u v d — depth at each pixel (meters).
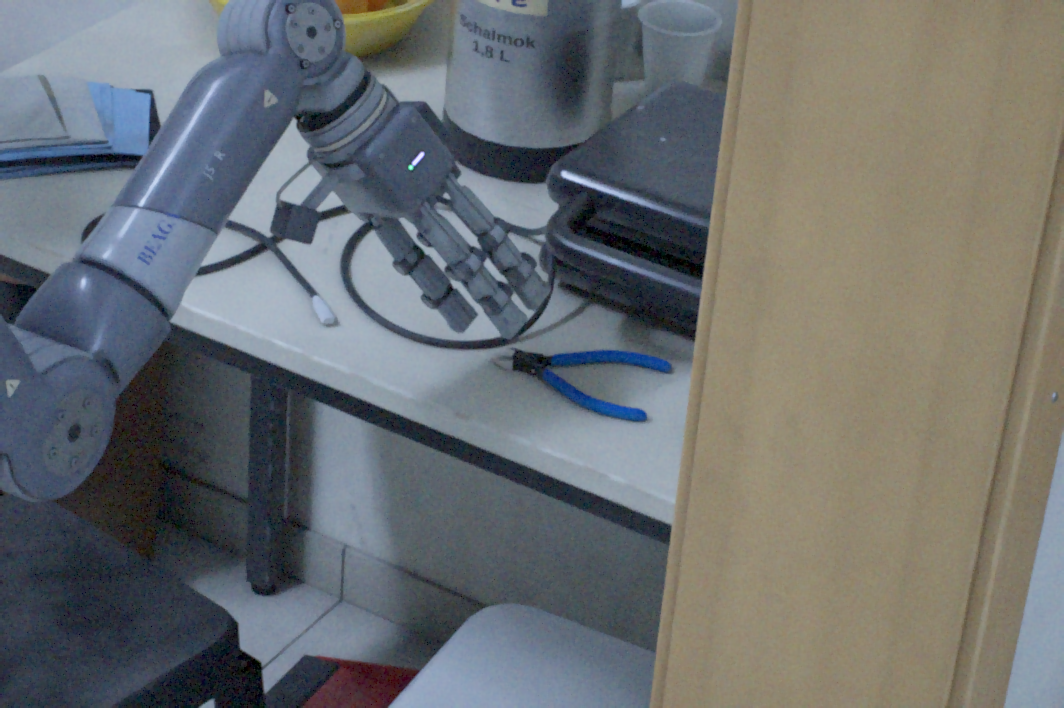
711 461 1.330
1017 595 1.331
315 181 2.117
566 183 1.937
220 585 2.881
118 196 1.665
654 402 1.874
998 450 1.241
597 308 1.980
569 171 1.938
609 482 1.795
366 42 2.290
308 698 2.721
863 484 1.286
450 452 1.904
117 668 2.049
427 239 1.774
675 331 1.959
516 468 1.876
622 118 2.013
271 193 2.095
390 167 1.736
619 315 1.973
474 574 2.761
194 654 2.069
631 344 1.939
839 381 1.267
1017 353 1.211
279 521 2.829
